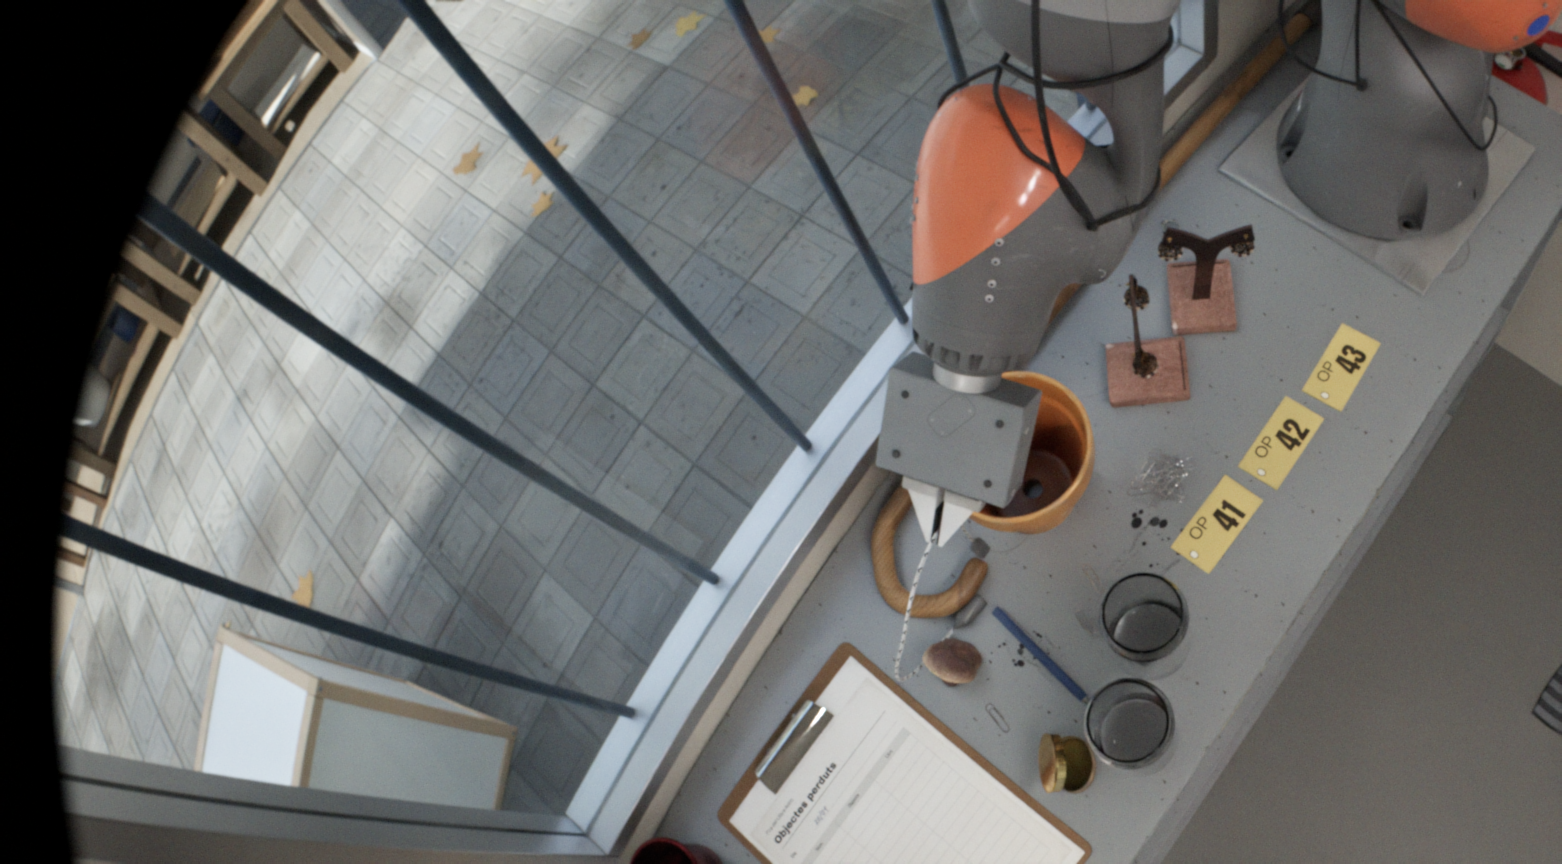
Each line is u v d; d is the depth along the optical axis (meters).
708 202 2.228
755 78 2.298
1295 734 2.008
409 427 2.141
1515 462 2.103
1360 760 2.000
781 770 0.990
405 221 2.264
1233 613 1.030
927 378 0.773
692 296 2.181
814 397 2.131
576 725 2.008
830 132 2.257
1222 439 1.061
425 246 2.243
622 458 2.111
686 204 2.229
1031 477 1.040
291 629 2.042
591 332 2.170
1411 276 1.084
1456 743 2.006
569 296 2.190
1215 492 1.050
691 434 2.119
